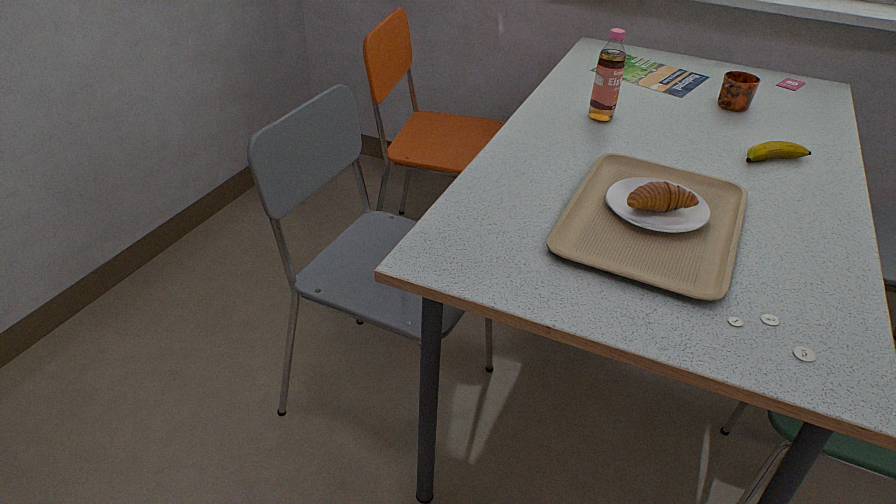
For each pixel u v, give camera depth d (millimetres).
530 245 1163
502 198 1289
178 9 2079
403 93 2703
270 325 2033
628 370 1944
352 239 1631
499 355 1971
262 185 1334
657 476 1650
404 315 1412
